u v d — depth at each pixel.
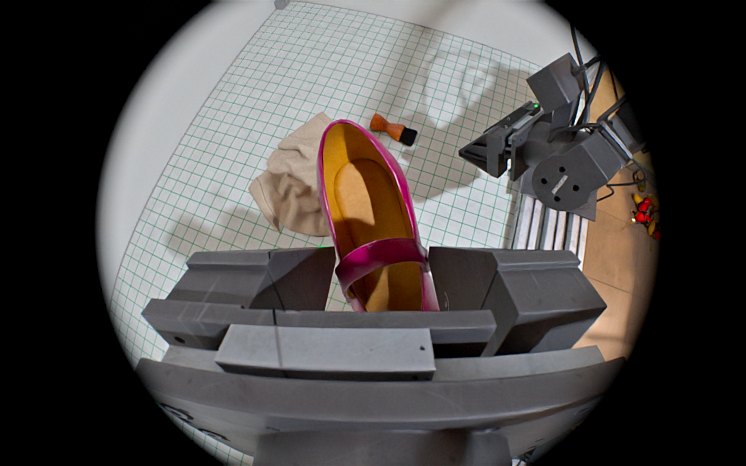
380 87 0.606
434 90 0.609
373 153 0.185
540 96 0.246
